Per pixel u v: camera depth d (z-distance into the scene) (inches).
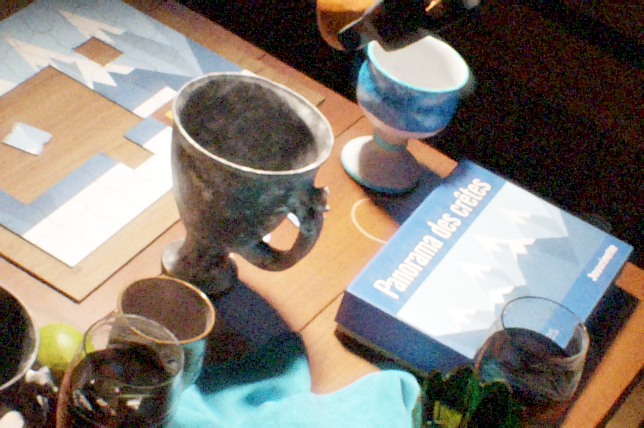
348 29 56.33
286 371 63.67
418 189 75.45
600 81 90.84
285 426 61.14
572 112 94.81
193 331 58.96
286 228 71.16
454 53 73.75
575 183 96.57
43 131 71.39
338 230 71.93
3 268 65.12
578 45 90.60
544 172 97.25
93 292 65.41
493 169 98.55
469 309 67.11
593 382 68.91
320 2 57.35
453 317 66.52
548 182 97.39
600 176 95.59
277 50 101.91
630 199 95.27
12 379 51.14
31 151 70.23
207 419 59.98
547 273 70.05
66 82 74.43
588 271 70.85
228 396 62.04
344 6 56.87
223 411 61.75
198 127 65.85
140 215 69.16
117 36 77.77
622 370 69.92
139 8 80.05
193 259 66.65
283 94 65.81
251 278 68.30
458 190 72.69
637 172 94.36
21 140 70.59
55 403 60.71
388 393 63.91
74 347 59.86
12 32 75.97
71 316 64.15
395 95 71.50
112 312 64.96
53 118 72.35
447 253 69.35
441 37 94.48
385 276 67.30
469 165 74.24
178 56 77.83
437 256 69.04
